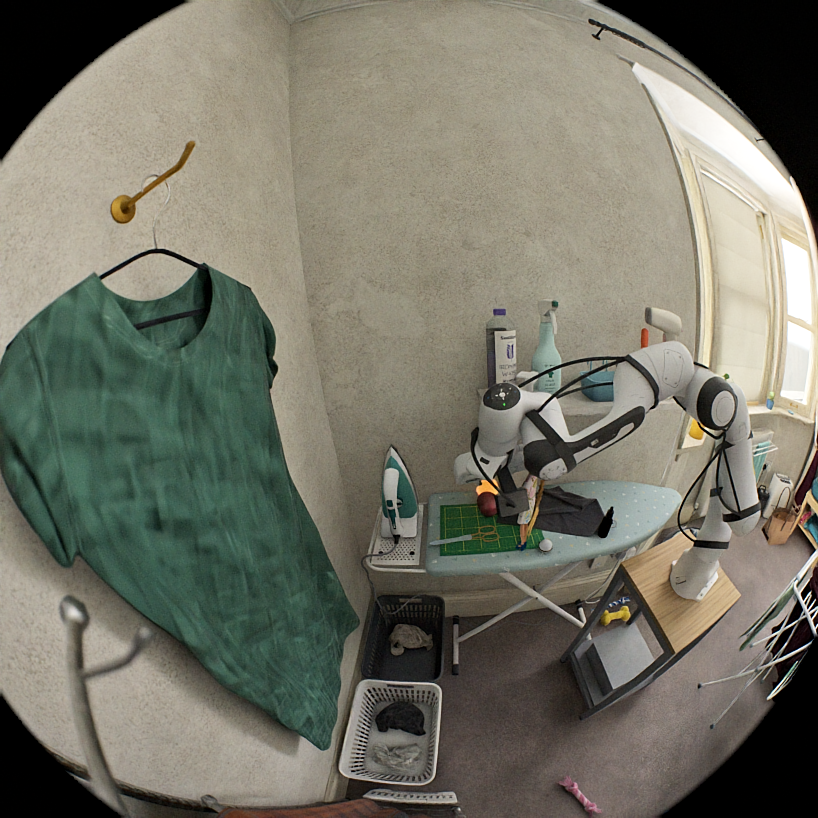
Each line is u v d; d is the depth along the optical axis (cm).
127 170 17.8
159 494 24.7
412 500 90.1
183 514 27.4
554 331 66.8
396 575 130.2
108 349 18.1
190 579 28.3
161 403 26.3
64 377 13.7
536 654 106.2
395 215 72.2
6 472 7.8
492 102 49.4
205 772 16.9
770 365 86.4
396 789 53.7
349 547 112.4
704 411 33.5
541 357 72.8
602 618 108.3
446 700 94.4
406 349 88.6
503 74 41.7
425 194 68.3
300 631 49.8
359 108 55.6
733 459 34.2
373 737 79.4
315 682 50.8
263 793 23.8
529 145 55.3
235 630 34.2
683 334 69.6
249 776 24.6
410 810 42.7
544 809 28.5
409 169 65.2
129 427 21.4
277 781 30.2
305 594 51.4
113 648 17.1
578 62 28.2
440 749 71.1
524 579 124.0
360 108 55.6
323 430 96.3
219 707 29.5
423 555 122.5
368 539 122.1
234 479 38.4
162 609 20.6
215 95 25.5
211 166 34.8
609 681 64.3
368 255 78.2
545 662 100.5
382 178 67.3
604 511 78.8
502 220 68.6
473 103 50.8
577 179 57.3
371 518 116.8
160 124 18.4
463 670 108.0
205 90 22.2
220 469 36.0
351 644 99.9
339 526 103.8
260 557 40.8
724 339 94.6
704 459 124.9
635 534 66.1
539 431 51.2
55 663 7.8
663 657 38.3
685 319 67.2
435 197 68.4
